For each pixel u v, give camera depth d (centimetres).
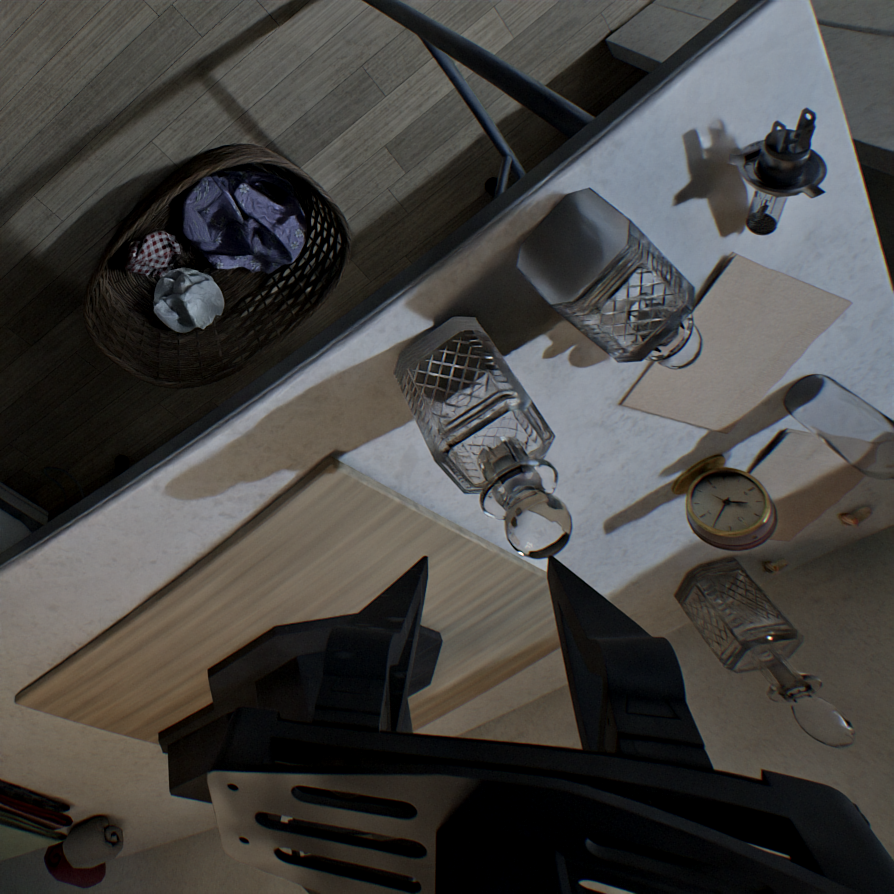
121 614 50.6
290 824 16.0
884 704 47.6
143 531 45.5
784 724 50.4
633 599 55.1
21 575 47.8
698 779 13.0
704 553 52.3
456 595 50.1
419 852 14.5
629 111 32.1
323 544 45.5
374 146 114.5
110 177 115.9
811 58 30.1
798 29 29.4
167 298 122.9
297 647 51.0
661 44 93.4
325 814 15.1
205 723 57.6
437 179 117.8
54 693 55.5
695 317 38.0
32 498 153.4
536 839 13.0
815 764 48.1
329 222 112.2
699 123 31.9
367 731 16.6
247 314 125.1
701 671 56.5
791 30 29.4
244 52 106.1
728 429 43.5
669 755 13.6
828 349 40.6
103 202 118.1
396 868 14.7
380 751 15.7
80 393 138.8
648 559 51.9
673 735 13.9
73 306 128.3
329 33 104.9
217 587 47.5
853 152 33.0
